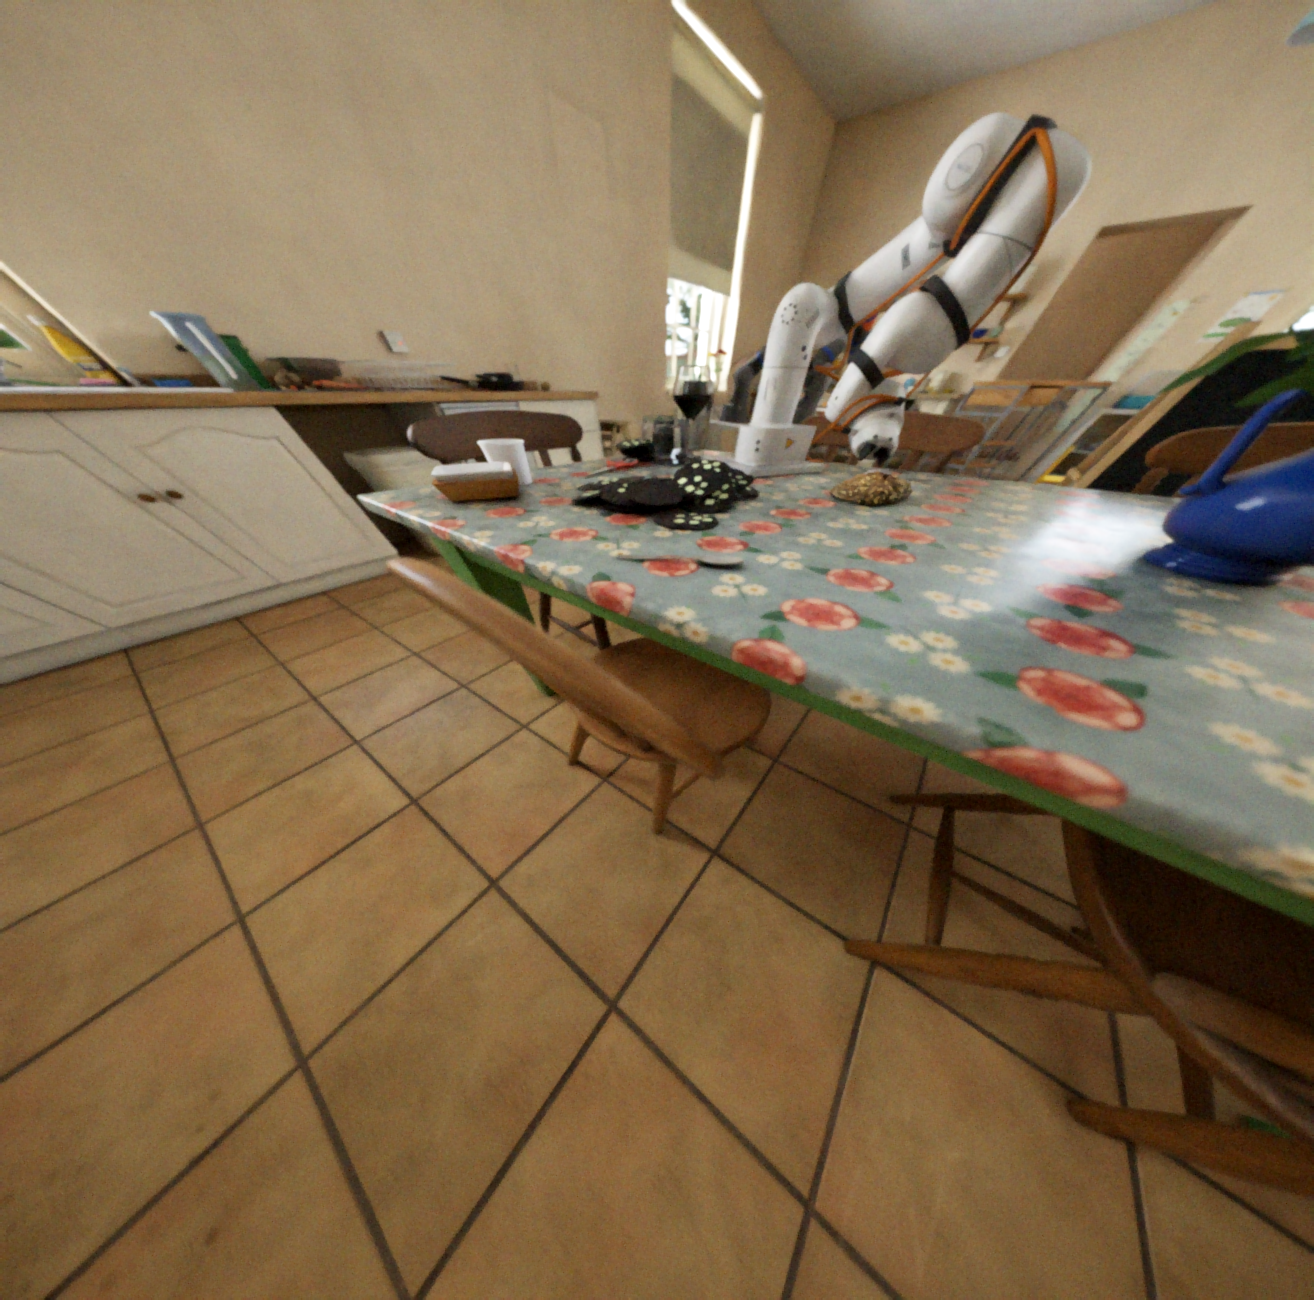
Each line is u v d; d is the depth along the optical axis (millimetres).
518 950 587
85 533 1035
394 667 1179
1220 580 295
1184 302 2526
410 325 1631
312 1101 463
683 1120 451
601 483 506
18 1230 391
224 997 541
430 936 602
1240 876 180
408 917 623
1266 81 1945
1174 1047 503
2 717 995
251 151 1129
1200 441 590
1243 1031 222
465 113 1399
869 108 2603
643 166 1954
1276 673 201
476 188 1537
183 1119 451
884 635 231
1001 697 185
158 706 1031
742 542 370
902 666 205
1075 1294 365
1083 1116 441
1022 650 218
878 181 2835
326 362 1385
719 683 607
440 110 1351
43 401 873
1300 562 259
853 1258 381
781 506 483
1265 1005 273
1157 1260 380
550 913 629
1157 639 228
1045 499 520
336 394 1241
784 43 2116
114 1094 466
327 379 1428
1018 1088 473
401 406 1637
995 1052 499
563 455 2095
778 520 432
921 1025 520
